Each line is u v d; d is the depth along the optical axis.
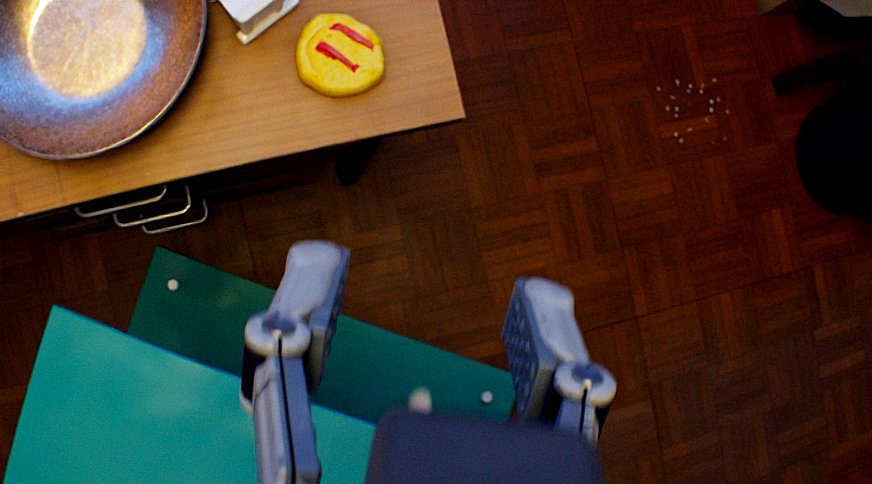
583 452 0.078
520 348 0.167
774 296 1.482
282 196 1.350
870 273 1.523
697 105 1.474
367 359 1.346
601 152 1.439
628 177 1.445
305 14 0.648
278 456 0.115
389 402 1.348
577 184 1.429
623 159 1.445
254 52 0.640
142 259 1.309
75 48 0.616
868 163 1.257
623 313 1.432
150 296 1.295
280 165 1.003
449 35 1.406
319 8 0.650
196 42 0.599
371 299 1.365
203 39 0.592
